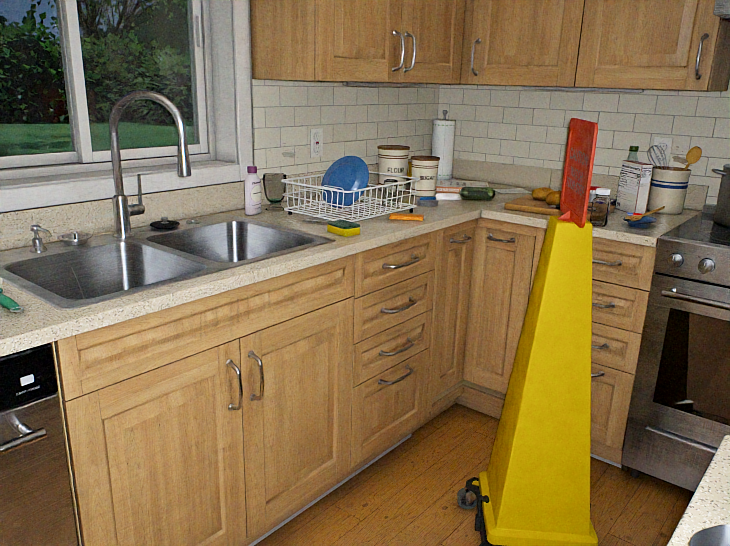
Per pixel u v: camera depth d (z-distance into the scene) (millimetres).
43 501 1298
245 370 1658
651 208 2447
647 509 2147
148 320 1394
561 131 2798
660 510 2144
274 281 1671
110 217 1920
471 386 2718
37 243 1678
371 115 2786
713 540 559
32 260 1629
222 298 1545
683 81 2164
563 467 1755
